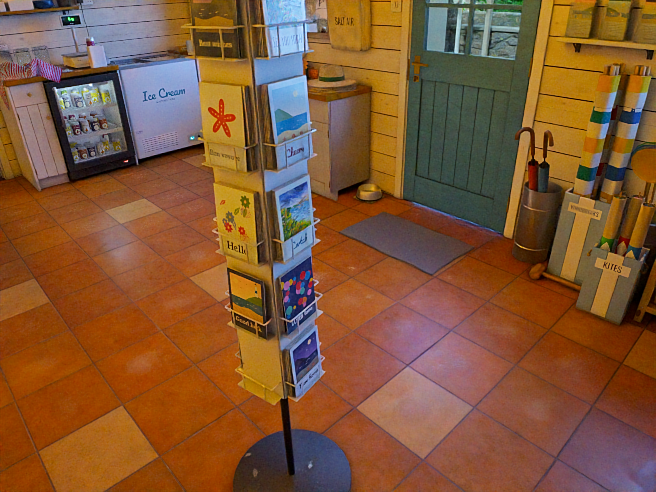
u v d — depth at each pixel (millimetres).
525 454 1624
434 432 1721
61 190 3932
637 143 2289
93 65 3869
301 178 1011
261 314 1091
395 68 3211
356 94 3331
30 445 1692
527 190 2589
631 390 1861
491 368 2000
